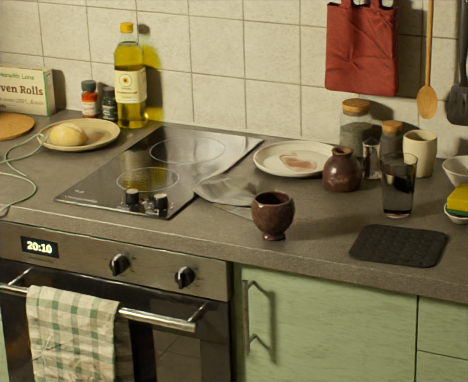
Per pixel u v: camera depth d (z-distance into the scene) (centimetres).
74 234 257.0
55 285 264.9
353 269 227.9
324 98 285.7
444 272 223.6
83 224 252.8
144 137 295.3
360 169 260.6
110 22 304.1
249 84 293.2
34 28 315.2
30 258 265.1
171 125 304.7
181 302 251.1
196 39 295.0
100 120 303.9
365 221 246.1
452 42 266.7
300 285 239.4
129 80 297.4
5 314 275.0
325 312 239.2
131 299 256.8
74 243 257.9
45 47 315.9
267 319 246.2
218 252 240.2
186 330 245.7
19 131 301.3
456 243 235.0
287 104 290.7
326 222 246.3
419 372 234.9
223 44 292.2
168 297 252.2
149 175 271.9
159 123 306.4
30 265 266.0
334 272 230.0
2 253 268.3
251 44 288.9
